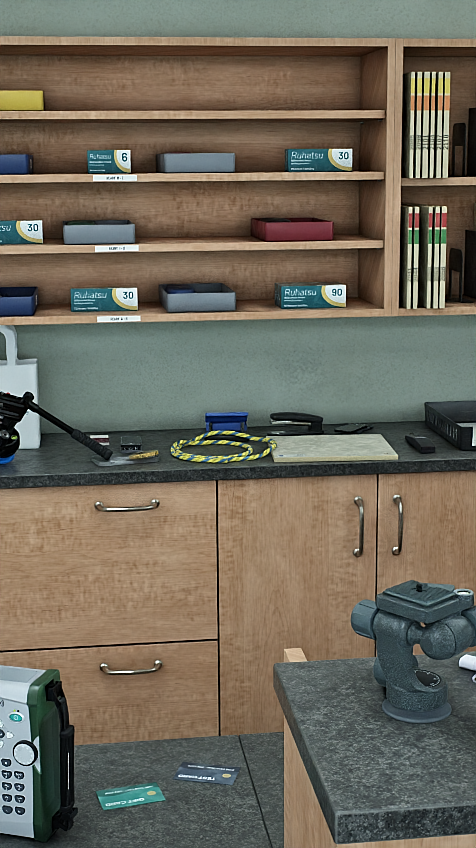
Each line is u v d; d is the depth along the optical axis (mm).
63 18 3108
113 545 2937
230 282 3270
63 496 2898
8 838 1627
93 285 3226
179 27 3148
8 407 2889
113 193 3187
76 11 3108
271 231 2993
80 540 2924
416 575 3051
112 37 2843
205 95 3169
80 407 3304
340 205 3268
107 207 3192
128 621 2978
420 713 1195
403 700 1190
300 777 1367
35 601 2939
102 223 3180
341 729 1175
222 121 3112
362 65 3183
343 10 3192
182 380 3325
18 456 3043
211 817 1675
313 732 1169
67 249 2934
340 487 2981
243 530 2971
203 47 2919
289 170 3030
